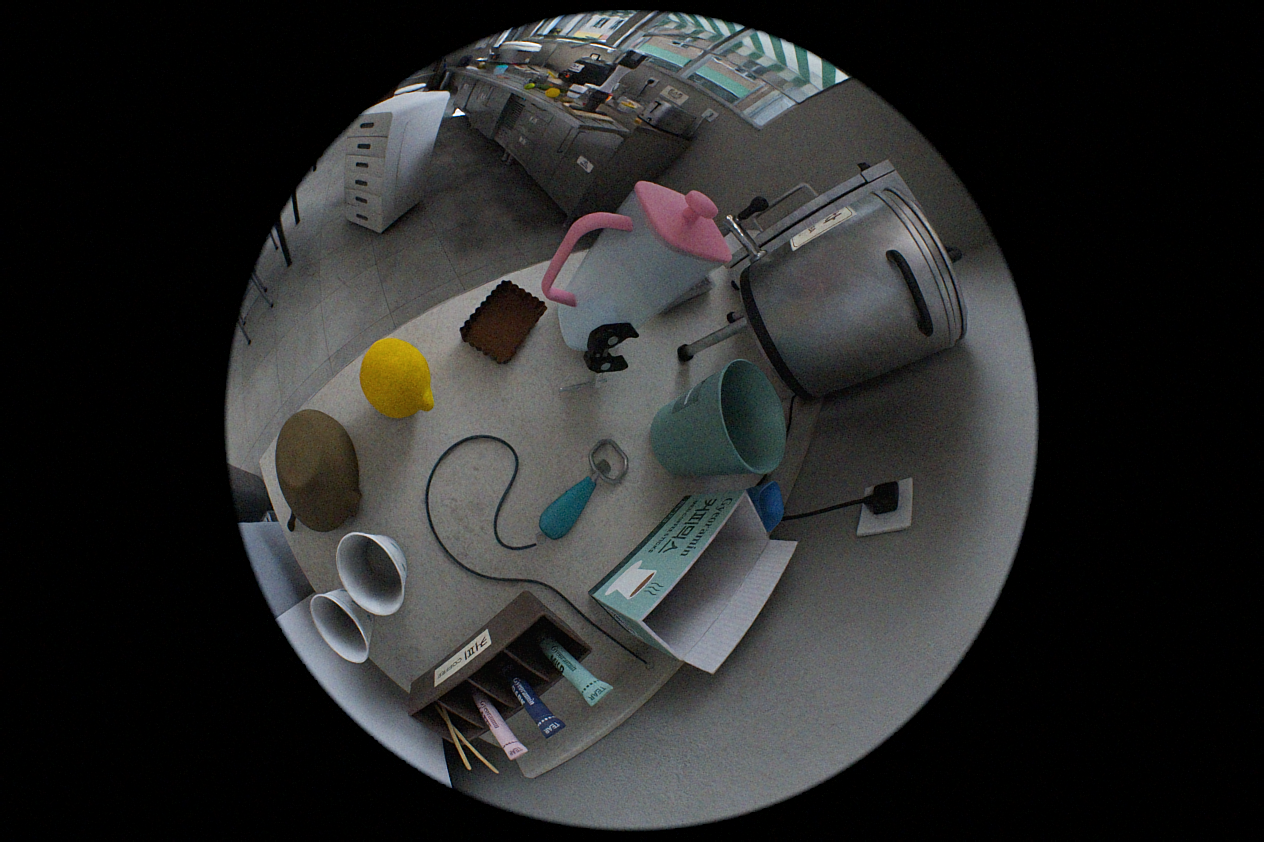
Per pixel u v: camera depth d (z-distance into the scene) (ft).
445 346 0.950
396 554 0.575
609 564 1.098
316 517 0.394
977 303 0.776
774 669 0.640
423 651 0.580
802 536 1.187
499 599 0.836
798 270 0.945
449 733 0.324
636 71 2.529
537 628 0.830
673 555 0.962
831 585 0.813
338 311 2.441
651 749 0.494
